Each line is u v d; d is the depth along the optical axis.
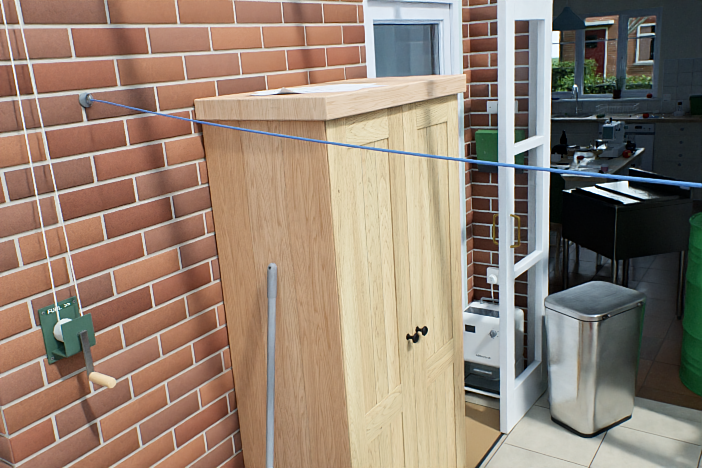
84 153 1.608
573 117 8.220
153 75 1.749
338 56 2.428
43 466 1.592
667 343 4.041
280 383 1.993
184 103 1.845
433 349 2.311
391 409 2.087
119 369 1.748
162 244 1.828
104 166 1.651
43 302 1.551
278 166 1.775
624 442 3.095
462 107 3.381
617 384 3.138
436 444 2.407
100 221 1.657
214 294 2.013
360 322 1.890
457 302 2.434
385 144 1.911
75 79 1.564
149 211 1.780
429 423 2.341
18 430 1.533
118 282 1.719
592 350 2.991
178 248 1.883
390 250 1.994
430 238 2.212
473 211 3.587
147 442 1.853
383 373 2.030
